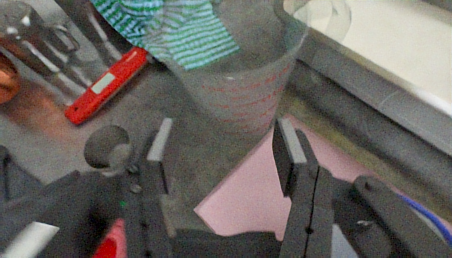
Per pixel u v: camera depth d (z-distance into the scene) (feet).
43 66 1.235
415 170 0.833
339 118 0.953
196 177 0.936
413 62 0.886
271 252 0.224
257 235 0.242
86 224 0.324
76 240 0.305
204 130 1.018
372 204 0.261
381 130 0.909
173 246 0.232
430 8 0.984
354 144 0.901
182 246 0.231
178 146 0.453
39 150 1.098
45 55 1.198
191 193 0.912
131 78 1.167
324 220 0.228
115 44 1.326
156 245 0.212
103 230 0.316
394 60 0.904
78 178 0.306
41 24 1.123
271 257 0.220
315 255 0.201
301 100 1.012
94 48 1.337
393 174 0.837
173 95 1.119
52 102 1.211
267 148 0.934
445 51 0.889
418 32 0.940
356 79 0.902
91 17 1.208
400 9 1.003
